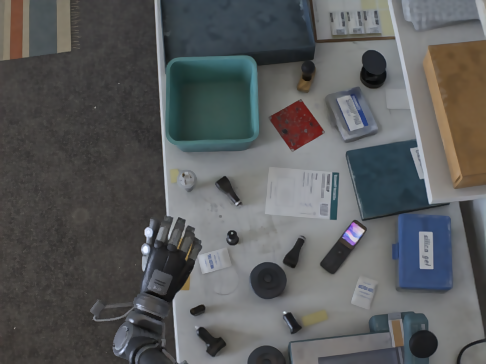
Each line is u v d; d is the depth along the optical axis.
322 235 1.460
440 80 0.987
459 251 1.447
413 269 1.383
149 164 2.312
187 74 1.549
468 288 1.420
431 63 1.000
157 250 1.259
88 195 2.275
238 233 1.462
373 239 1.457
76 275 2.184
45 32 2.485
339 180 1.502
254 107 1.470
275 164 1.515
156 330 1.263
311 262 1.440
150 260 1.262
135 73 2.430
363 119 1.530
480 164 0.943
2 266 2.193
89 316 2.139
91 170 2.305
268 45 1.607
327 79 1.585
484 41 1.010
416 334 1.134
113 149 2.331
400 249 1.399
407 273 1.381
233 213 1.477
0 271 2.187
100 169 2.307
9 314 2.140
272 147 1.528
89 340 2.114
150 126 2.360
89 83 2.417
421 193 1.469
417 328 1.164
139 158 2.320
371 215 1.453
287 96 1.571
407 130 1.542
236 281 1.427
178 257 1.262
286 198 1.487
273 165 1.514
